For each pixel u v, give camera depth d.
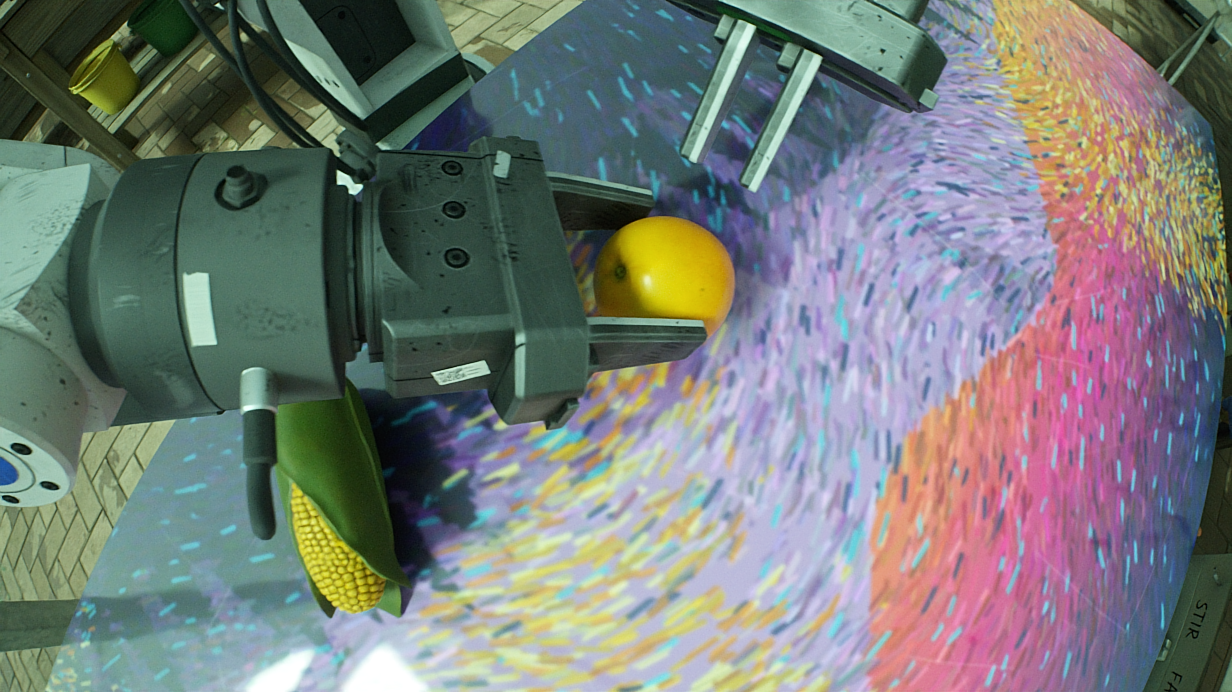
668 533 0.260
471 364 0.156
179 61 1.057
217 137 1.293
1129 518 0.247
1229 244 1.123
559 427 0.180
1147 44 1.479
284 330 0.117
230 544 0.259
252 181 0.108
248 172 0.104
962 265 0.302
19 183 0.086
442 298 0.141
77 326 0.091
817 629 0.243
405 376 0.150
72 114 0.808
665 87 0.348
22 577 0.874
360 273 0.138
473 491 0.268
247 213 0.106
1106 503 0.251
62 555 0.904
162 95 1.417
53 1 0.557
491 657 0.243
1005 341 0.286
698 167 0.325
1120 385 0.274
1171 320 0.288
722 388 0.281
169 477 0.271
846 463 0.268
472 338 0.145
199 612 0.246
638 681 0.238
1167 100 0.375
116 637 0.236
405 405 0.283
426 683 0.238
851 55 0.141
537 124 0.339
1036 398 0.274
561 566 0.256
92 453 0.994
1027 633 0.233
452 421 0.280
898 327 0.290
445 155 0.165
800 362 0.285
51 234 0.085
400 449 0.275
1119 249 0.307
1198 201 0.327
